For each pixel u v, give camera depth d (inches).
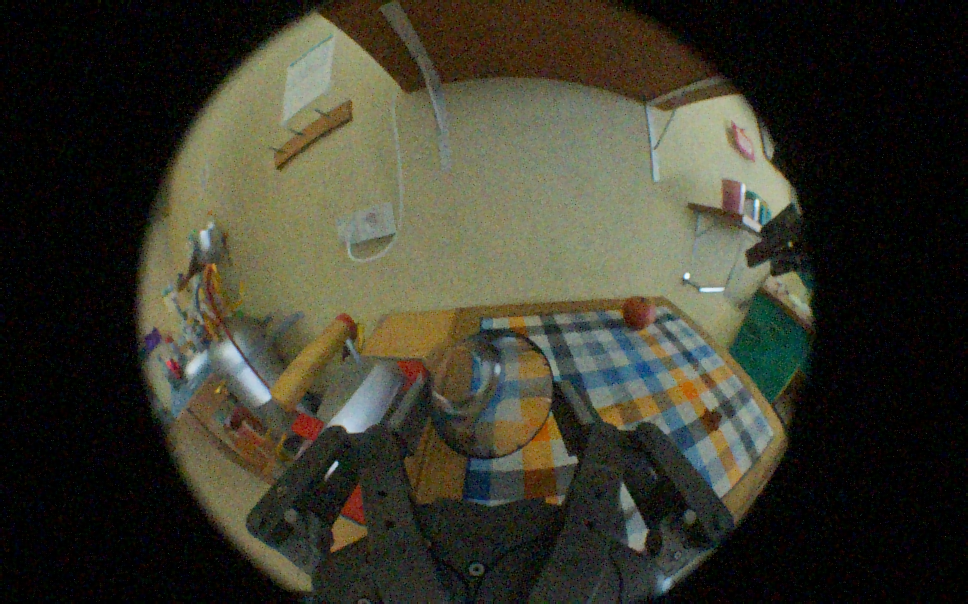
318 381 30.97
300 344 25.57
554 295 18.04
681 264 14.47
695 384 6.38
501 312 16.60
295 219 14.97
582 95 8.32
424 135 11.54
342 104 8.66
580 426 2.39
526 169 12.68
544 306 16.68
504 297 18.54
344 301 20.10
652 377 8.06
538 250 16.01
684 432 4.63
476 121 10.84
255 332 14.70
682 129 6.79
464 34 3.58
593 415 2.69
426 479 5.80
